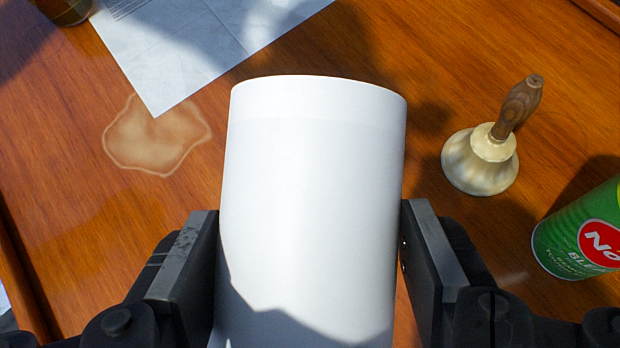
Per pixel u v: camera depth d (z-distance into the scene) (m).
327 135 0.092
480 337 0.064
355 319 0.092
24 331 0.073
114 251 0.462
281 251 0.091
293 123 0.093
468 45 0.513
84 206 0.487
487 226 0.430
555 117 0.466
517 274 0.410
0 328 0.941
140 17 0.587
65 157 0.515
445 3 0.541
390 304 0.102
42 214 0.489
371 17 0.545
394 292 0.105
